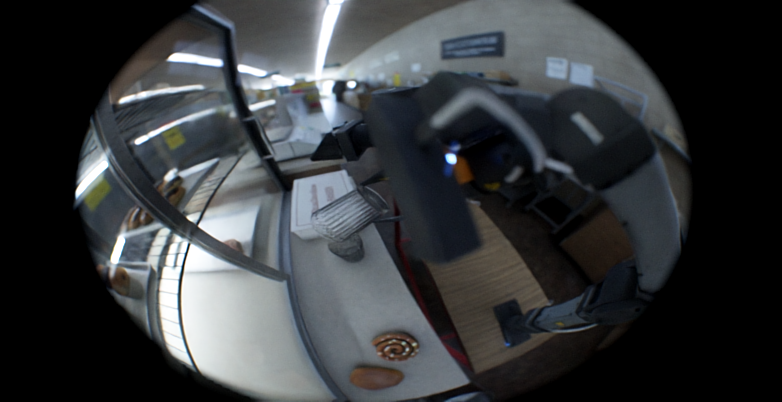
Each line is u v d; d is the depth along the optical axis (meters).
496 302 0.310
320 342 0.208
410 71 3.015
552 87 0.929
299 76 9.507
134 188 0.060
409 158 0.081
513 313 0.259
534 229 1.205
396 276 0.377
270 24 1.050
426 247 0.077
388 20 1.707
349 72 7.873
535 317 0.151
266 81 7.922
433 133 0.072
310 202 0.524
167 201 0.110
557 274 0.780
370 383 0.091
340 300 0.319
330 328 0.248
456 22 1.171
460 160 0.117
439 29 1.527
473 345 0.204
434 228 0.073
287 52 3.060
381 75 4.412
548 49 0.616
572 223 1.161
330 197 0.541
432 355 0.174
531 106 0.067
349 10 1.149
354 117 5.104
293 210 0.494
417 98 0.119
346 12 1.216
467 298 0.340
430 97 0.110
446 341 0.553
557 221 1.227
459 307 0.320
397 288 0.347
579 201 1.132
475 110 0.094
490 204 1.535
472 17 0.905
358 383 0.090
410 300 0.316
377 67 4.380
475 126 0.101
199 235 0.151
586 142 0.054
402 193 0.087
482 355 0.165
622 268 0.052
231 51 0.207
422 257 0.083
